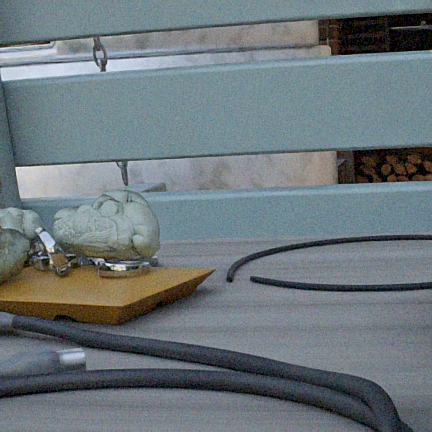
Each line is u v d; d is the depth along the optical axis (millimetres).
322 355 328
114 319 387
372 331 355
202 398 292
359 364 315
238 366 315
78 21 835
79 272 455
